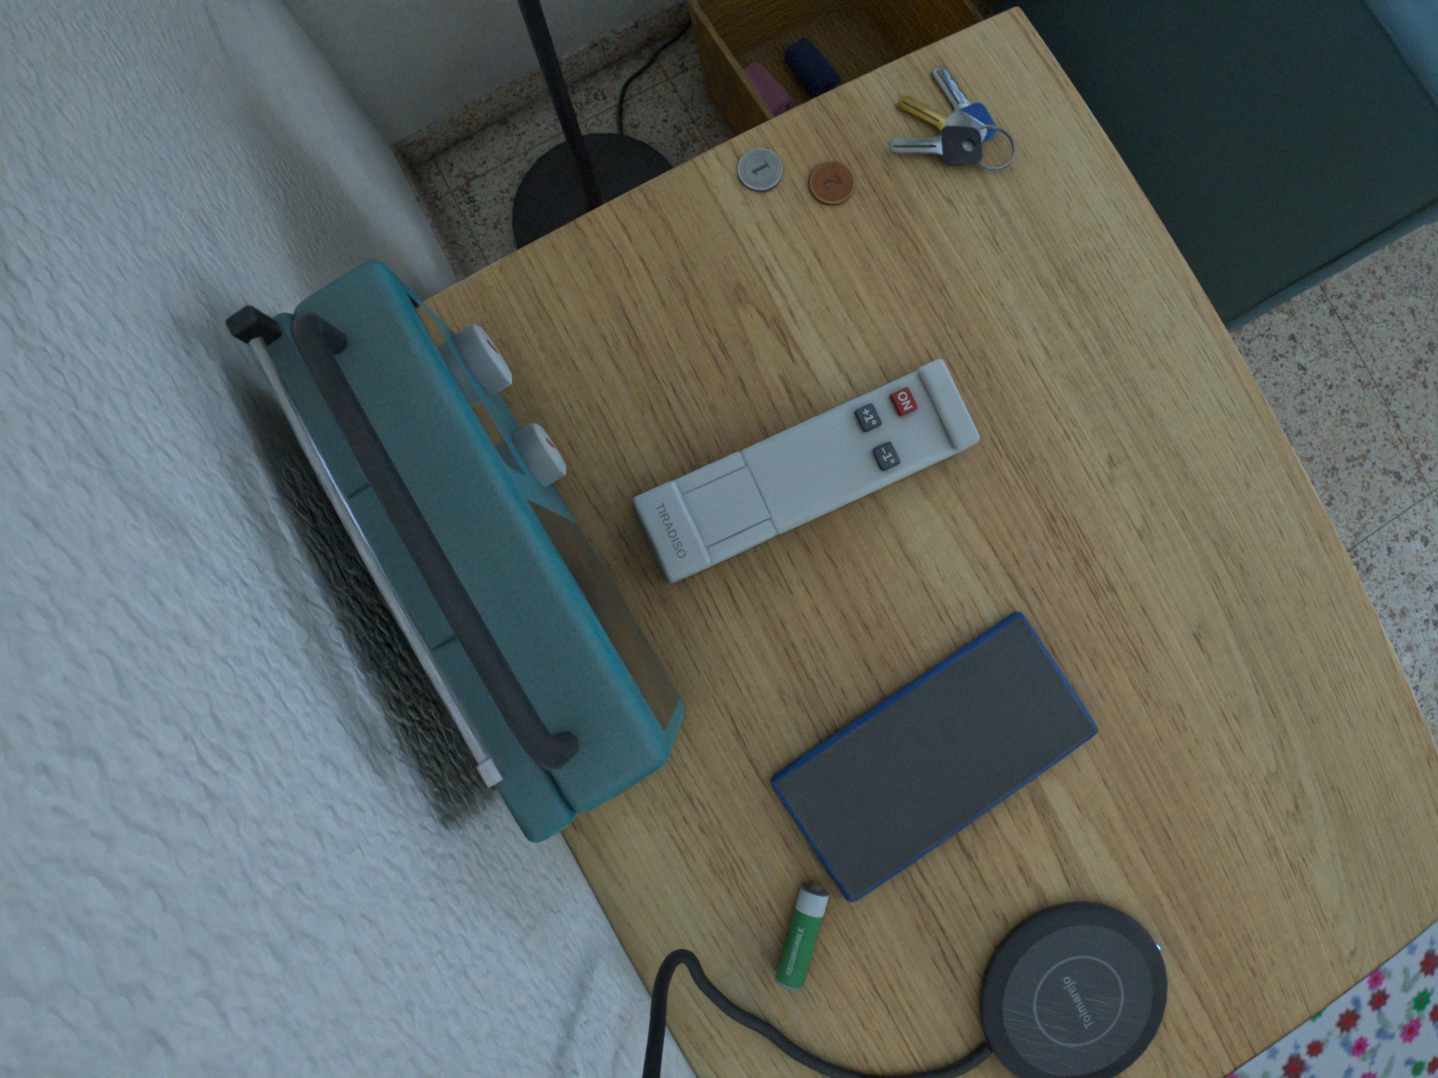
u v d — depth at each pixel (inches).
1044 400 16.12
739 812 15.58
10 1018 4.03
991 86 16.64
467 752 13.33
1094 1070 14.76
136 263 10.35
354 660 11.17
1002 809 15.53
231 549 9.48
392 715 11.43
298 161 22.46
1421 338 48.07
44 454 6.93
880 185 16.49
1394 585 46.91
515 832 13.49
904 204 16.45
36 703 5.57
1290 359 48.04
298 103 26.40
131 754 6.30
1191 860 15.40
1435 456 47.48
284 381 10.75
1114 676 15.69
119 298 9.51
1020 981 14.92
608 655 11.05
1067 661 15.73
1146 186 42.68
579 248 16.45
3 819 4.79
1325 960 15.19
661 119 49.57
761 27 47.72
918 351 16.22
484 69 44.95
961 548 15.91
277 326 11.26
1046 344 16.20
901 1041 15.21
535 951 11.77
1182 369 16.14
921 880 15.44
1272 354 48.07
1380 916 15.23
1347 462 47.52
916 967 15.32
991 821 15.51
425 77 43.13
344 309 11.34
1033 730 15.28
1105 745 15.60
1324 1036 15.01
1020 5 44.13
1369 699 15.59
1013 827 15.50
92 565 6.94
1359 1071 14.92
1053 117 16.58
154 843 6.05
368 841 9.15
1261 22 30.43
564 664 10.94
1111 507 15.94
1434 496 47.30
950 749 15.27
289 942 6.97
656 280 16.38
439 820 11.13
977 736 15.28
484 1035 9.19
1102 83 41.60
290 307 15.87
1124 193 16.43
